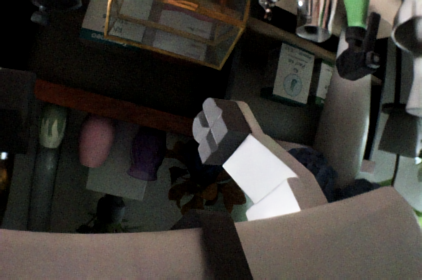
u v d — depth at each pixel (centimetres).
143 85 80.8
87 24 55.2
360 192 37.6
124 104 53.4
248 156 7.7
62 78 75.7
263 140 7.4
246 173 7.9
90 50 77.2
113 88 79.0
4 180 53.5
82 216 79.9
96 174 63.3
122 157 64.4
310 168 40.0
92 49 77.3
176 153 65.4
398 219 5.5
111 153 63.9
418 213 67.0
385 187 6.8
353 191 38.6
